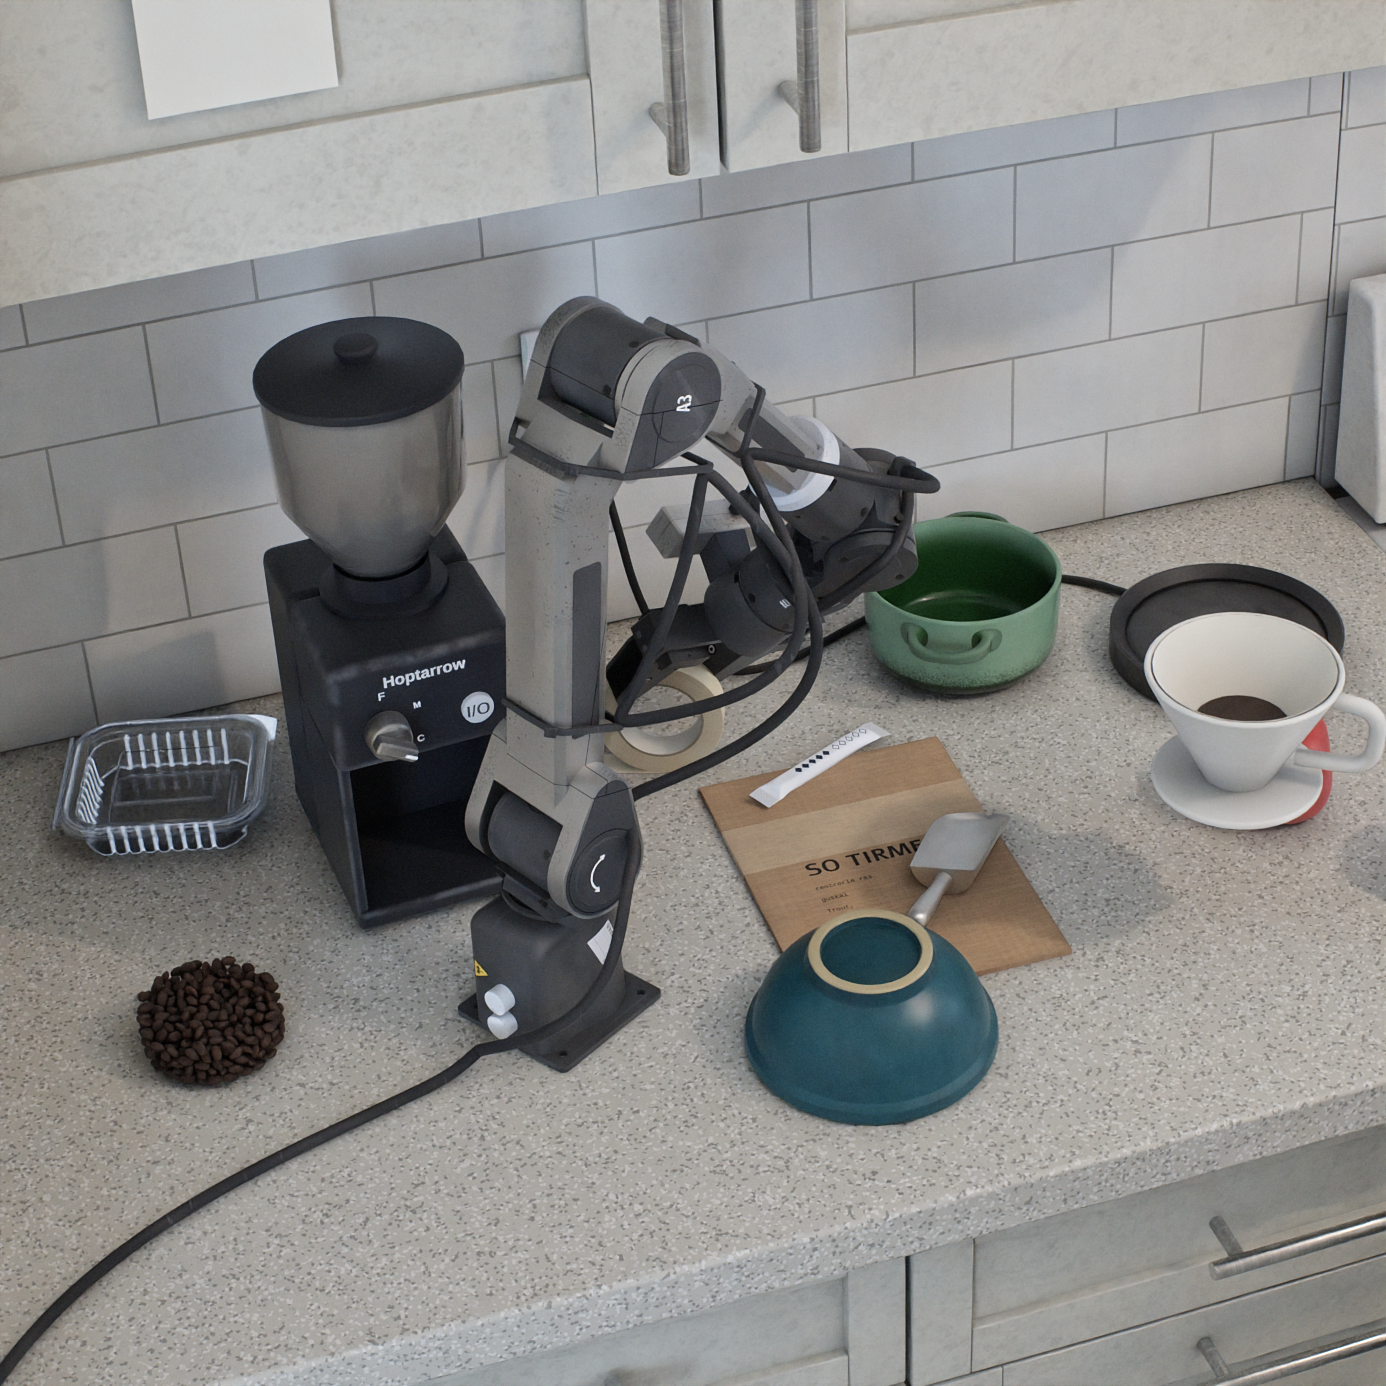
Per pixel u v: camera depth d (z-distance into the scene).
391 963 1.856
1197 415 2.216
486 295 1.982
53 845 1.969
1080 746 2.010
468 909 1.896
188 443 1.973
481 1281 1.630
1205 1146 1.709
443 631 1.795
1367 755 1.744
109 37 1.490
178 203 1.543
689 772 1.730
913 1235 1.673
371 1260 1.646
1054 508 2.222
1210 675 1.787
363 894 1.863
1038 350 2.141
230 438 1.980
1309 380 2.231
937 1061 1.715
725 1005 1.810
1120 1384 1.862
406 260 1.949
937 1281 1.754
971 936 1.846
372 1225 1.668
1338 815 1.935
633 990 1.819
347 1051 1.790
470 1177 1.697
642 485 2.101
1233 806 1.756
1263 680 1.785
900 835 1.933
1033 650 2.046
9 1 1.463
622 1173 1.695
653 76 1.587
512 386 2.025
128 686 2.060
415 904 1.878
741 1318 1.731
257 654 2.079
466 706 1.806
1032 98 1.665
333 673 1.767
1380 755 1.743
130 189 1.530
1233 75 1.696
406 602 1.813
